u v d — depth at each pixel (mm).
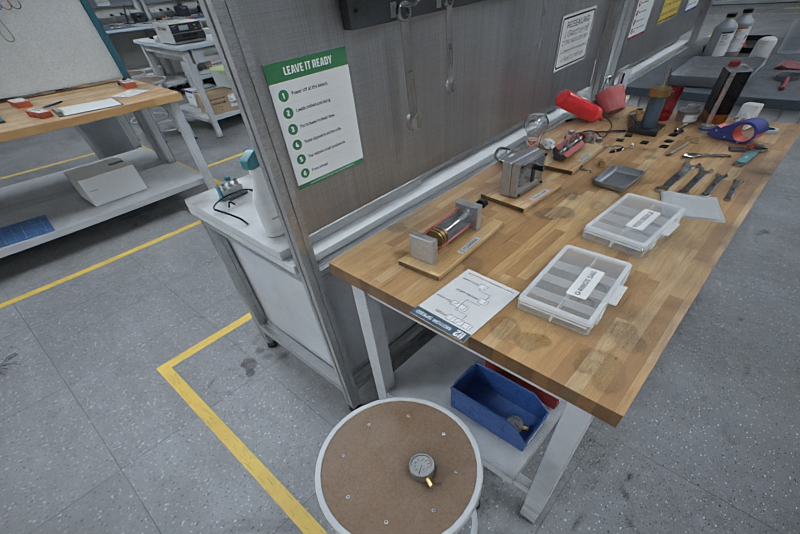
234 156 3844
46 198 2925
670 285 874
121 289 2347
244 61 713
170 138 4374
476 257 999
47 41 2552
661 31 2296
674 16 2335
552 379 710
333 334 1271
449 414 935
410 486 817
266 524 1317
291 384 1743
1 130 2082
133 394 1758
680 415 1512
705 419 1494
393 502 795
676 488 1320
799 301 1919
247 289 1649
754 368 1650
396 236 1095
